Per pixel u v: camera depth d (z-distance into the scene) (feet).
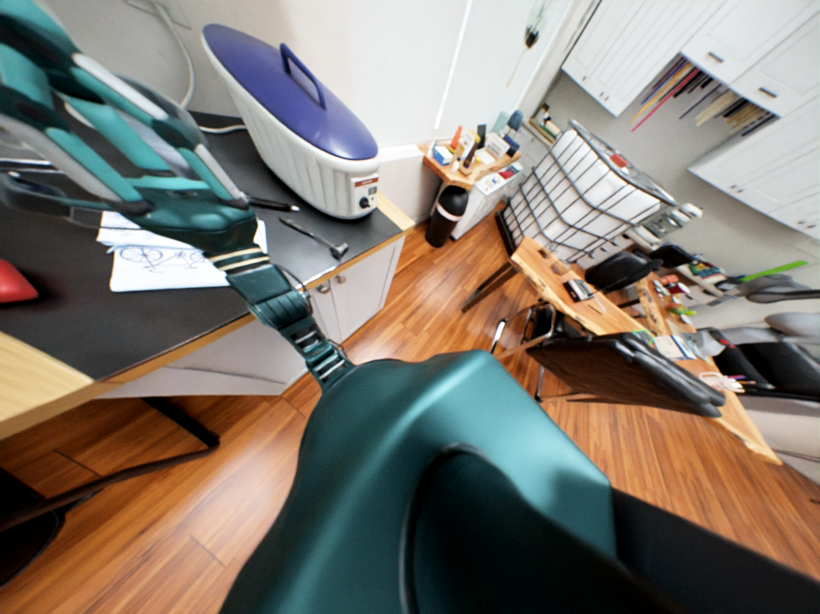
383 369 0.494
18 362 0.887
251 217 0.760
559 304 3.754
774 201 7.787
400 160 3.988
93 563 2.344
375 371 0.484
